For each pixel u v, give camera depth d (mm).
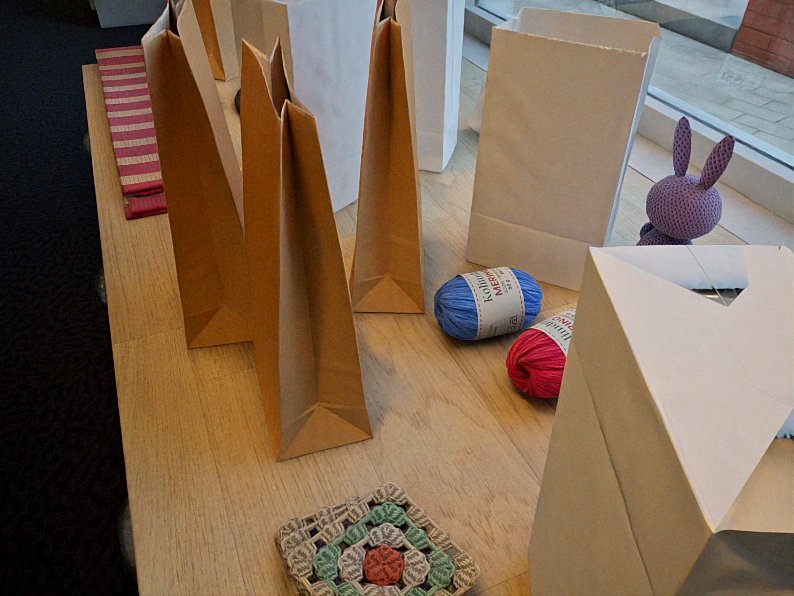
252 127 450
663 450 220
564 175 632
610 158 604
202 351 623
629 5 3281
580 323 320
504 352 628
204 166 537
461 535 472
